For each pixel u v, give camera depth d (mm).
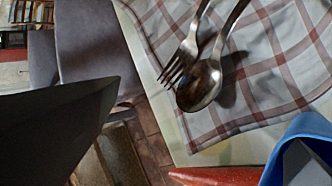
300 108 149
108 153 1514
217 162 216
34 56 1045
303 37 139
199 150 230
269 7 157
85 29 711
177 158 255
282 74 159
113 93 61
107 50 769
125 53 840
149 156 1432
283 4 146
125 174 1399
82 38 692
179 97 219
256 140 183
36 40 1076
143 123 1428
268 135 174
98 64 721
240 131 194
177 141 252
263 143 178
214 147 217
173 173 230
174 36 235
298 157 56
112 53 785
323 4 117
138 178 1299
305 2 130
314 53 134
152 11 253
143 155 1475
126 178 1399
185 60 225
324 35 124
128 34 290
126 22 291
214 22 199
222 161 211
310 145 140
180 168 230
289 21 146
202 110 222
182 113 241
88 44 707
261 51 171
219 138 211
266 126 175
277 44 159
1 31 2556
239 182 163
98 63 722
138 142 1494
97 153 1084
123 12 294
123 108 1563
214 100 211
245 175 164
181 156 250
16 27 3317
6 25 3146
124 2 289
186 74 218
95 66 709
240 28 181
